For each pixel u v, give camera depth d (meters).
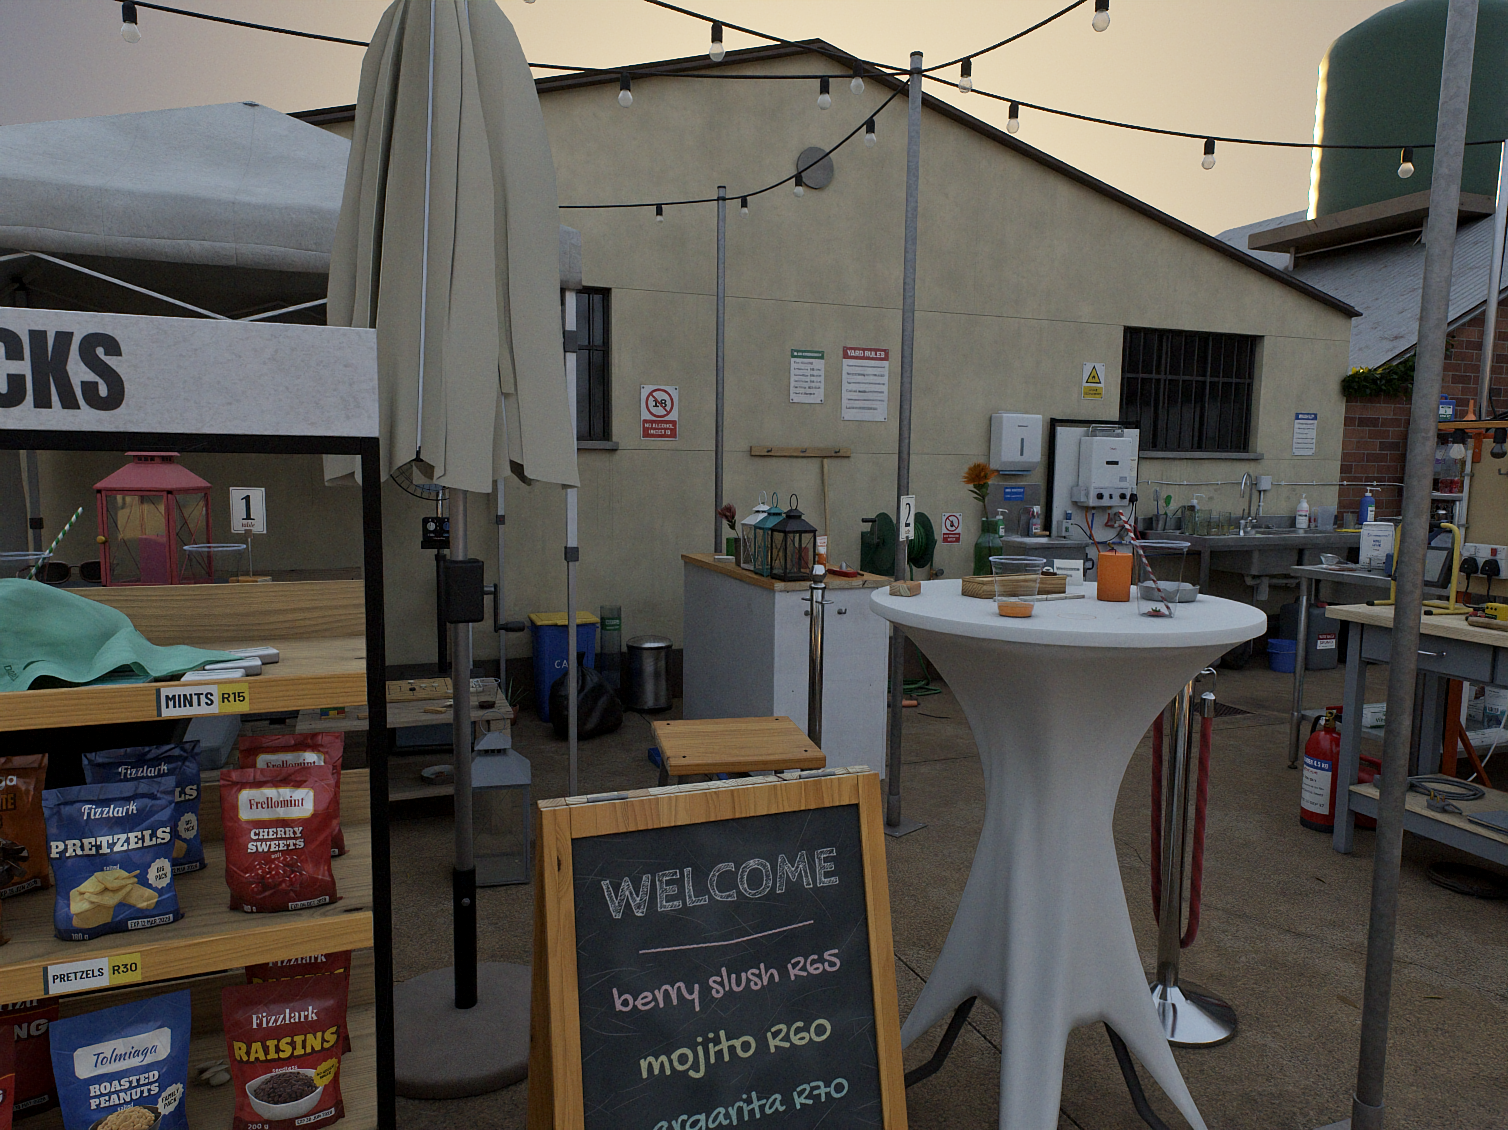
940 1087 2.172
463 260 1.986
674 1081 1.453
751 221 5.504
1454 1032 2.423
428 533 4.637
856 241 5.740
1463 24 1.735
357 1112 1.267
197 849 1.305
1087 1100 2.137
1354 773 3.491
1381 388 7.258
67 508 4.508
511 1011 2.315
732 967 1.503
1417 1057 2.318
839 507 5.880
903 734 4.945
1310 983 2.635
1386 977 1.919
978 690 1.846
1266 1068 2.263
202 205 2.868
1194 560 6.891
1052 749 1.784
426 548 4.677
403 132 1.999
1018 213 6.103
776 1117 1.499
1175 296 6.594
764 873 1.538
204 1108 1.273
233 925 1.161
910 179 3.447
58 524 4.502
